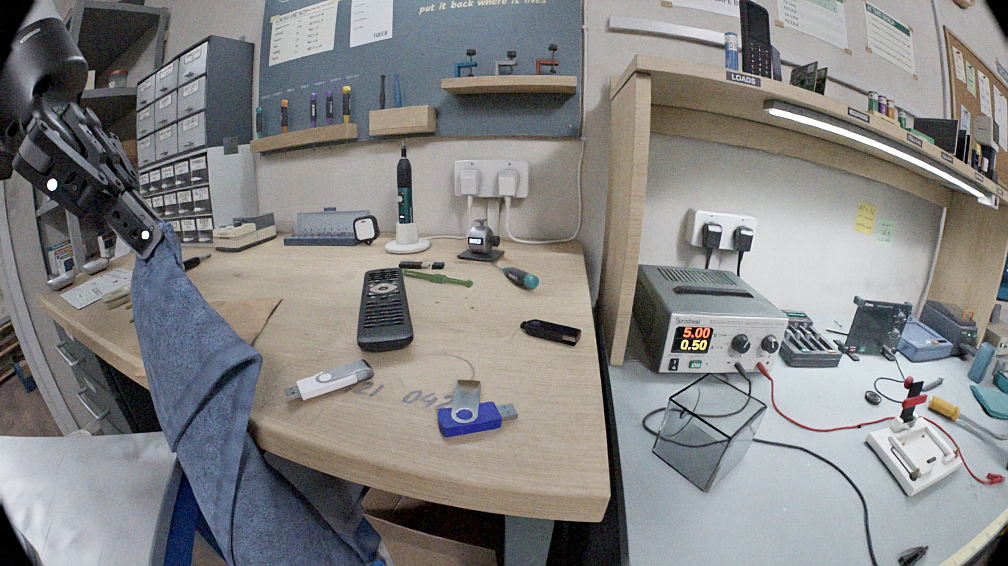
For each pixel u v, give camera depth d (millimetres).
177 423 140
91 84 450
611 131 603
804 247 642
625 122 452
